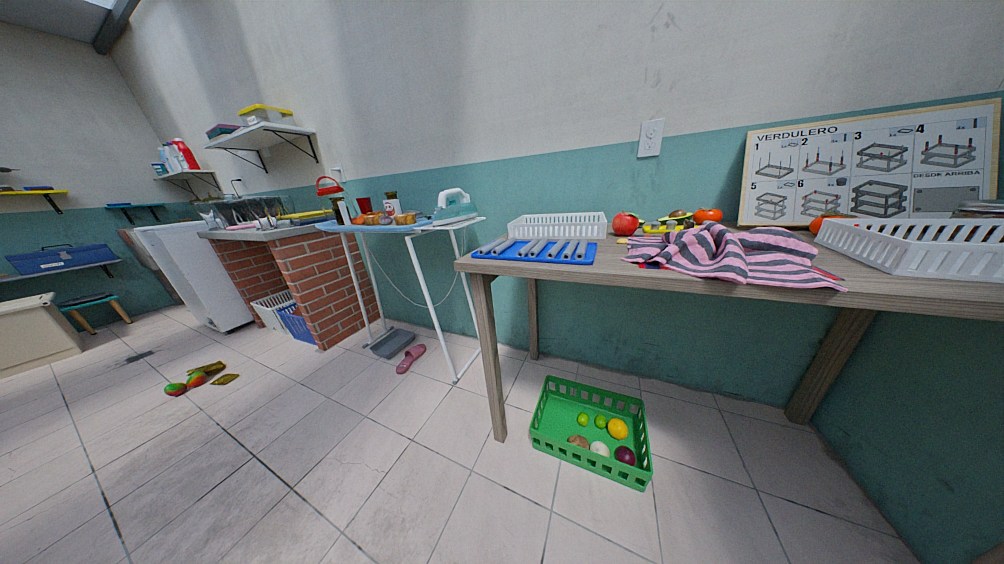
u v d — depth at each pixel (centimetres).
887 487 66.1
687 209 84.9
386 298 184.7
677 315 100.3
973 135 52.4
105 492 87.7
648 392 108.9
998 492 48.4
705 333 98.4
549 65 85.4
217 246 168.5
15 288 190.5
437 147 116.4
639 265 49.0
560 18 79.2
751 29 64.0
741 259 39.1
